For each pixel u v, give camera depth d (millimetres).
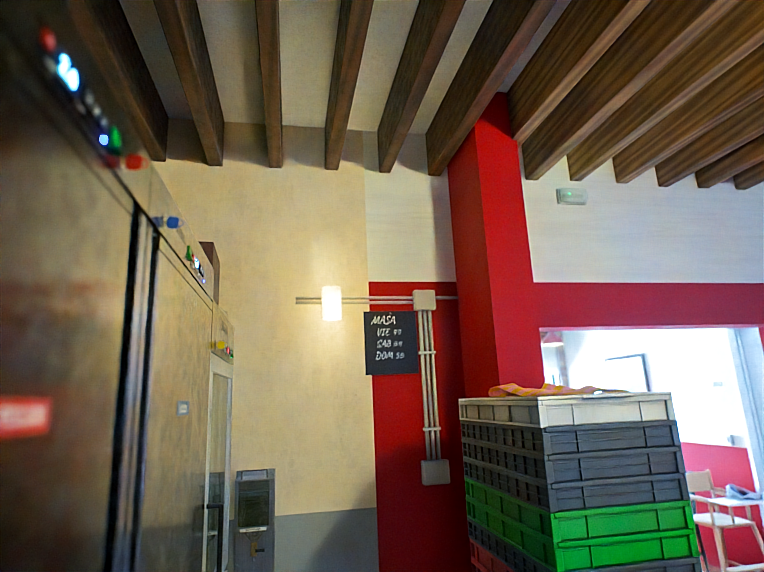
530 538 1273
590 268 2565
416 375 2256
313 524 2026
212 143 2107
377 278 2333
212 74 2002
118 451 674
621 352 5221
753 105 2201
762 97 2159
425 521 2111
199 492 1208
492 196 2098
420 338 2281
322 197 2379
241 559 1937
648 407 1286
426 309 2306
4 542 381
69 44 492
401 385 2232
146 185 757
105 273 589
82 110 519
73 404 502
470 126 2065
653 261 2649
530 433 1279
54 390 461
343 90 1796
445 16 1465
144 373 782
